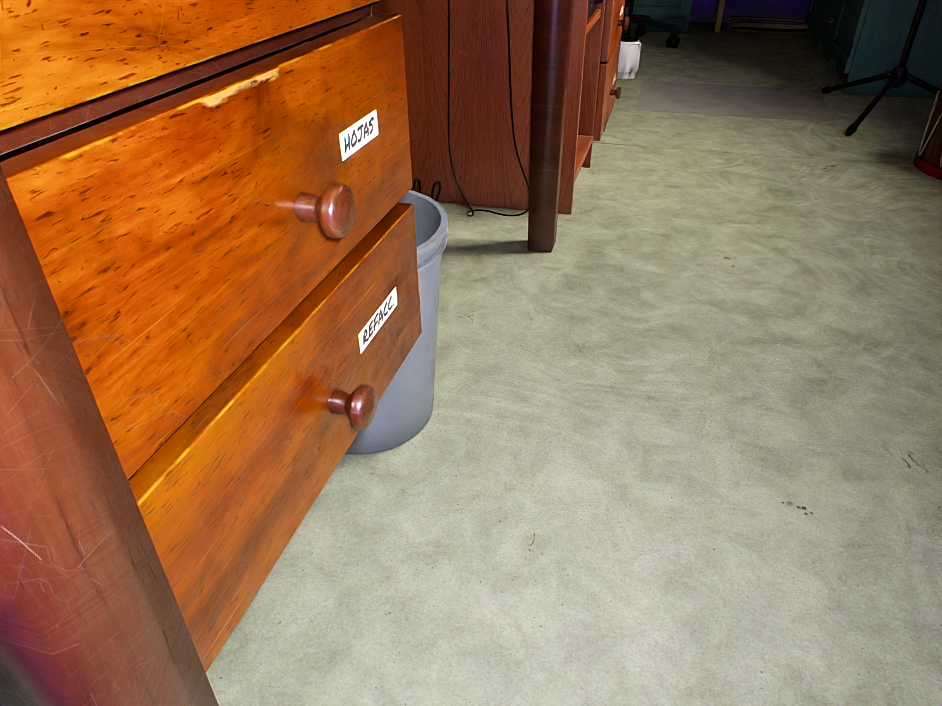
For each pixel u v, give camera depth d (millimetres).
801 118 2227
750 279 1316
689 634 691
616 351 1116
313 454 469
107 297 267
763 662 665
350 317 495
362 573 757
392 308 576
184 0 284
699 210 1601
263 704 636
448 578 750
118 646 288
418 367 872
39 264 221
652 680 651
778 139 2046
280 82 362
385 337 571
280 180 376
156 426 306
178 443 335
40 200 231
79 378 245
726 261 1380
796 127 2146
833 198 1653
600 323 1188
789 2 3701
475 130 1540
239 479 381
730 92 2522
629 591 734
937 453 907
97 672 278
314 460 472
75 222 247
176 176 295
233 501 378
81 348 258
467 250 1436
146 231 282
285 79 366
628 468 890
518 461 903
